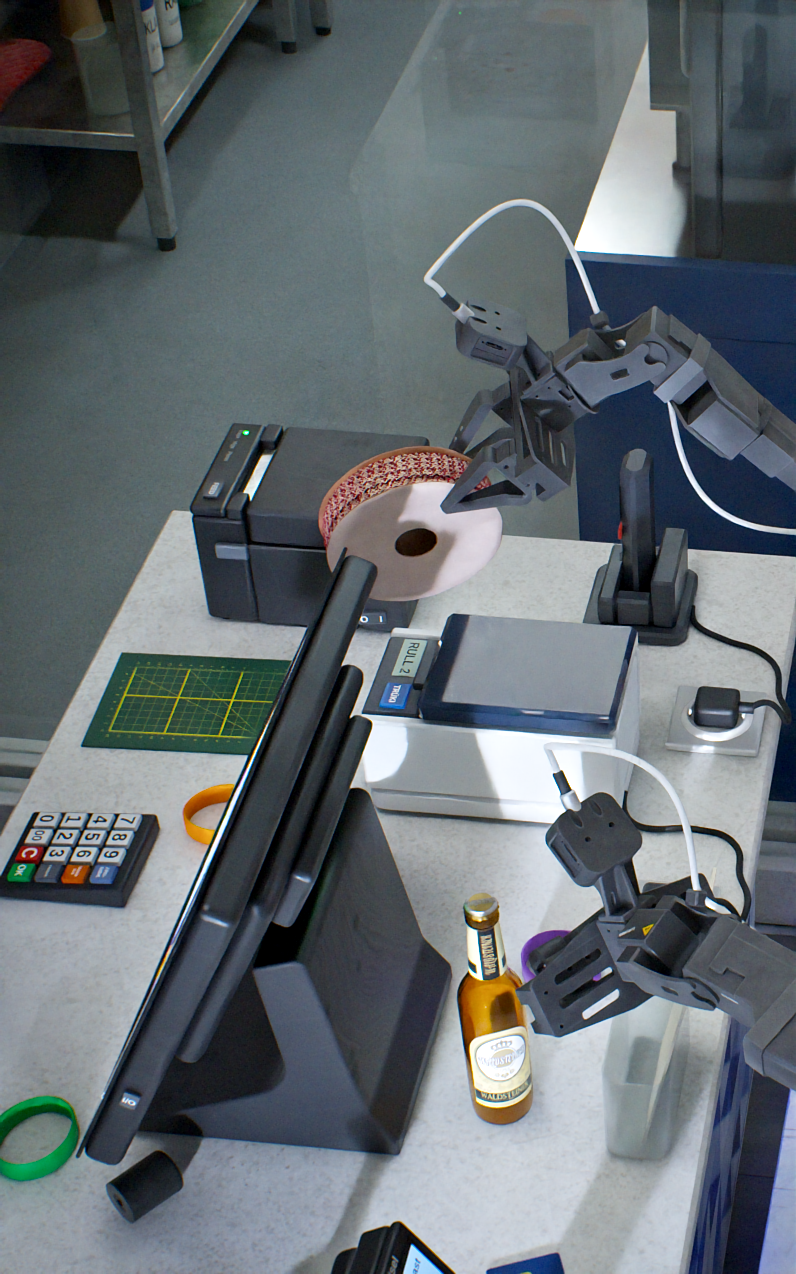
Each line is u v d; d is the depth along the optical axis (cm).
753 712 217.5
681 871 204.5
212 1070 181.5
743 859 205.8
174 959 154.0
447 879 203.4
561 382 181.5
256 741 189.1
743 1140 293.9
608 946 155.8
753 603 233.6
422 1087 185.6
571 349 181.4
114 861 200.8
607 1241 174.6
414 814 209.6
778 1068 143.9
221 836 155.5
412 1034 185.3
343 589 176.5
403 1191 177.8
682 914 152.4
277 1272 172.0
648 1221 176.0
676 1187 178.5
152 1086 162.0
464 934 198.4
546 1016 152.8
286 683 167.4
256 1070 179.2
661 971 151.1
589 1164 180.0
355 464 227.1
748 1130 295.1
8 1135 181.4
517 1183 178.5
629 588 228.8
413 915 189.3
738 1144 274.8
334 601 175.3
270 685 222.5
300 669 169.2
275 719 164.5
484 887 202.7
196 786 212.0
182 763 214.3
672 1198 177.7
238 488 224.7
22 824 207.9
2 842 206.1
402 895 187.2
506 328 178.5
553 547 240.3
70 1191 177.4
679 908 152.4
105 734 216.8
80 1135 181.5
